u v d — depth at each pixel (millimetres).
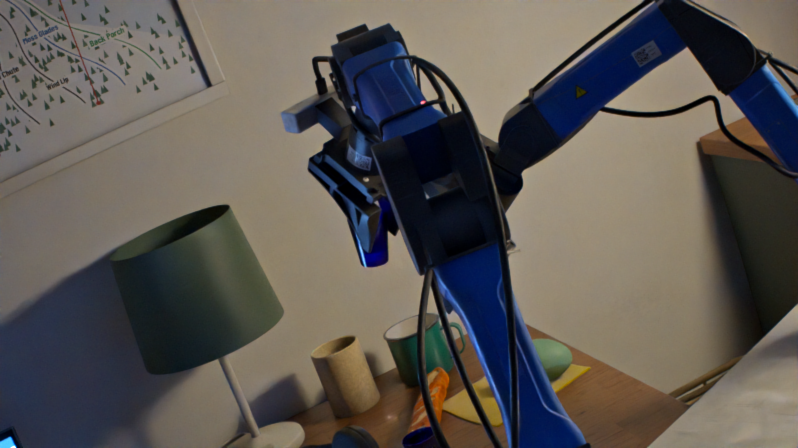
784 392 1367
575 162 2082
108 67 1861
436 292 1109
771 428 1304
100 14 1843
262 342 2009
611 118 2083
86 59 1851
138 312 1783
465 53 2002
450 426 1739
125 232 1925
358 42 1294
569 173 2083
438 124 1130
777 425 1304
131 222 1925
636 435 1489
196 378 1994
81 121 1866
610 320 2150
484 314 1114
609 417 1566
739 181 2063
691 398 2161
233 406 2017
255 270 1812
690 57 2099
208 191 1945
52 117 1854
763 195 2005
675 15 1334
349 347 1897
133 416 1980
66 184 1890
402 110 1166
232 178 1950
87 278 1924
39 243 1896
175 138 1918
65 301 1922
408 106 1168
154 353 1793
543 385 1098
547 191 2079
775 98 1362
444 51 1994
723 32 1330
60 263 1910
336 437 1676
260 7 1911
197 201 1944
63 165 1863
